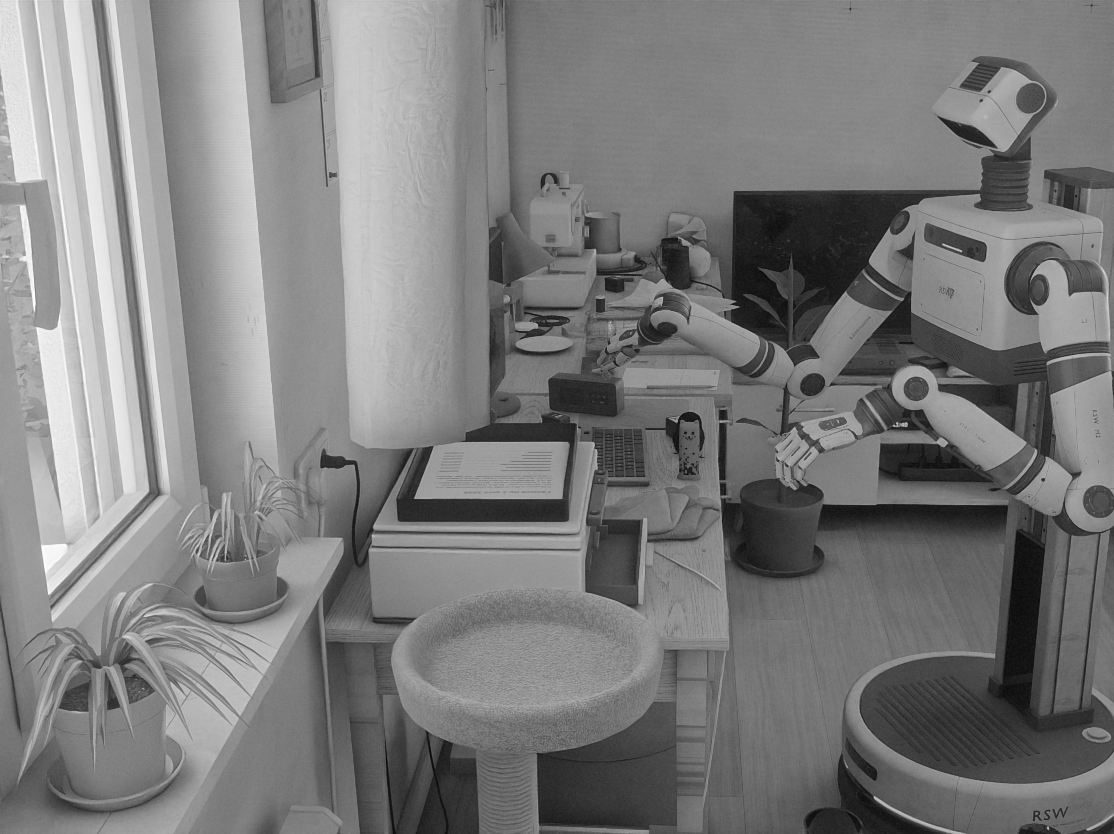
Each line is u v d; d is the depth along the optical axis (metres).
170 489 1.751
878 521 4.262
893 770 2.551
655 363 3.257
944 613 3.677
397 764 2.670
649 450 2.704
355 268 1.792
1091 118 4.138
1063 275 2.147
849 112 4.187
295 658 1.952
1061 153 4.176
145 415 1.713
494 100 3.962
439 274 1.793
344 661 2.239
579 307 3.734
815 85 4.171
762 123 4.217
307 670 2.016
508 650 1.776
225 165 1.741
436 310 1.805
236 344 1.813
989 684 2.776
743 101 4.202
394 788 2.644
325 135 2.077
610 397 2.872
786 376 2.662
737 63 4.169
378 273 1.777
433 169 1.753
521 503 1.977
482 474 2.147
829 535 4.169
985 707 2.718
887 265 2.590
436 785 2.968
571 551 1.973
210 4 1.681
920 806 2.523
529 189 4.335
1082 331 2.135
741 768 3.008
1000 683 2.748
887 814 2.633
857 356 4.007
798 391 2.682
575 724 1.576
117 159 1.616
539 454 2.226
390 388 1.814
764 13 4.119
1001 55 4.103
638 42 4.173
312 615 2.041
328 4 1.771
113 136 1.608
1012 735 2.624
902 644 3.521
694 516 2.301
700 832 2.116
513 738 1.573
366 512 2.387
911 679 2.828
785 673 3.393
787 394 3.840
